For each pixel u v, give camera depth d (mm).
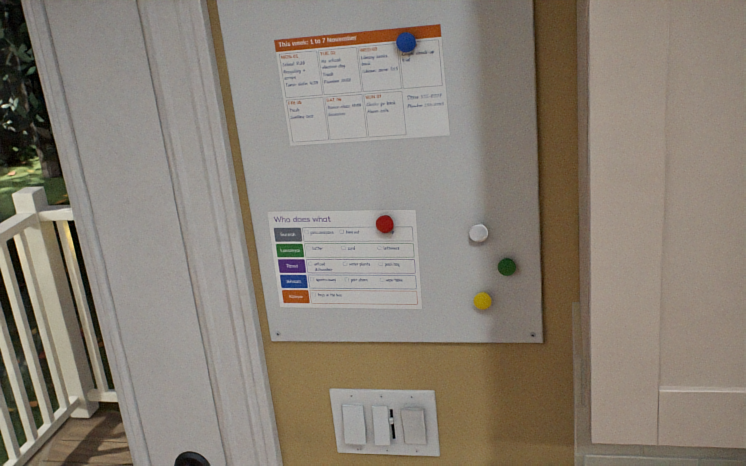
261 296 1231
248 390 1278
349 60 1065
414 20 1031
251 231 1194
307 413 1293
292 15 1058
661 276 758
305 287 1200
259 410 1283
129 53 1131
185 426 1352
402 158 1100
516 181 1082
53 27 1138
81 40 1137
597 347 795
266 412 1280
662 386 805
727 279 754
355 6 1038
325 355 1247
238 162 1158
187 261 1239
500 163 1077
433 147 1086
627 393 807
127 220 1229
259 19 1068
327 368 1255
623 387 806
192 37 1086
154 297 1270
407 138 1089
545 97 1043
